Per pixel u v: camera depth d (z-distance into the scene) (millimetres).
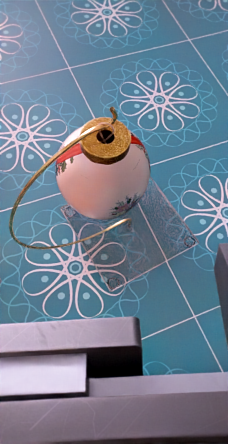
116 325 73
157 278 276
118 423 58
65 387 66
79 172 141
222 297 127
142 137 332
